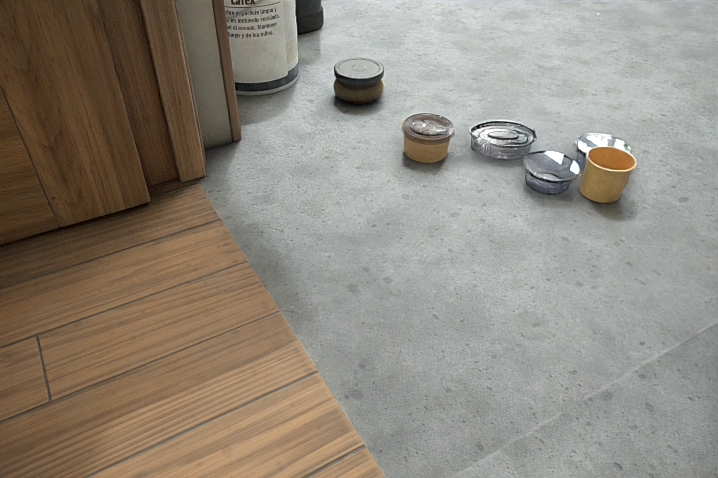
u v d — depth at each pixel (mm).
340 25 1247
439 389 550
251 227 727
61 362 567
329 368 566
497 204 772
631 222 747
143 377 555
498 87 1034
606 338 601
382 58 1121
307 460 494
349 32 1218
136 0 648
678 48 1177
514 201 778
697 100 1006
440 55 1136
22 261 674
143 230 720
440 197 782
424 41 1188
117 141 681
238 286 649
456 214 754
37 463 489
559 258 693
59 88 616
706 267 685
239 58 954
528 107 979
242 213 749
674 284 663
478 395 545
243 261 680
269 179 808
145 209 752
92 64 618
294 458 495
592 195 778
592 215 757
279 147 871
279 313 619
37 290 640
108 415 524
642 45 1186
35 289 641
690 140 904
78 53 605
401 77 1059
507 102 992
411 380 557
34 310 617
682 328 613
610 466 495
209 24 761
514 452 502
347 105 975
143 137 745
